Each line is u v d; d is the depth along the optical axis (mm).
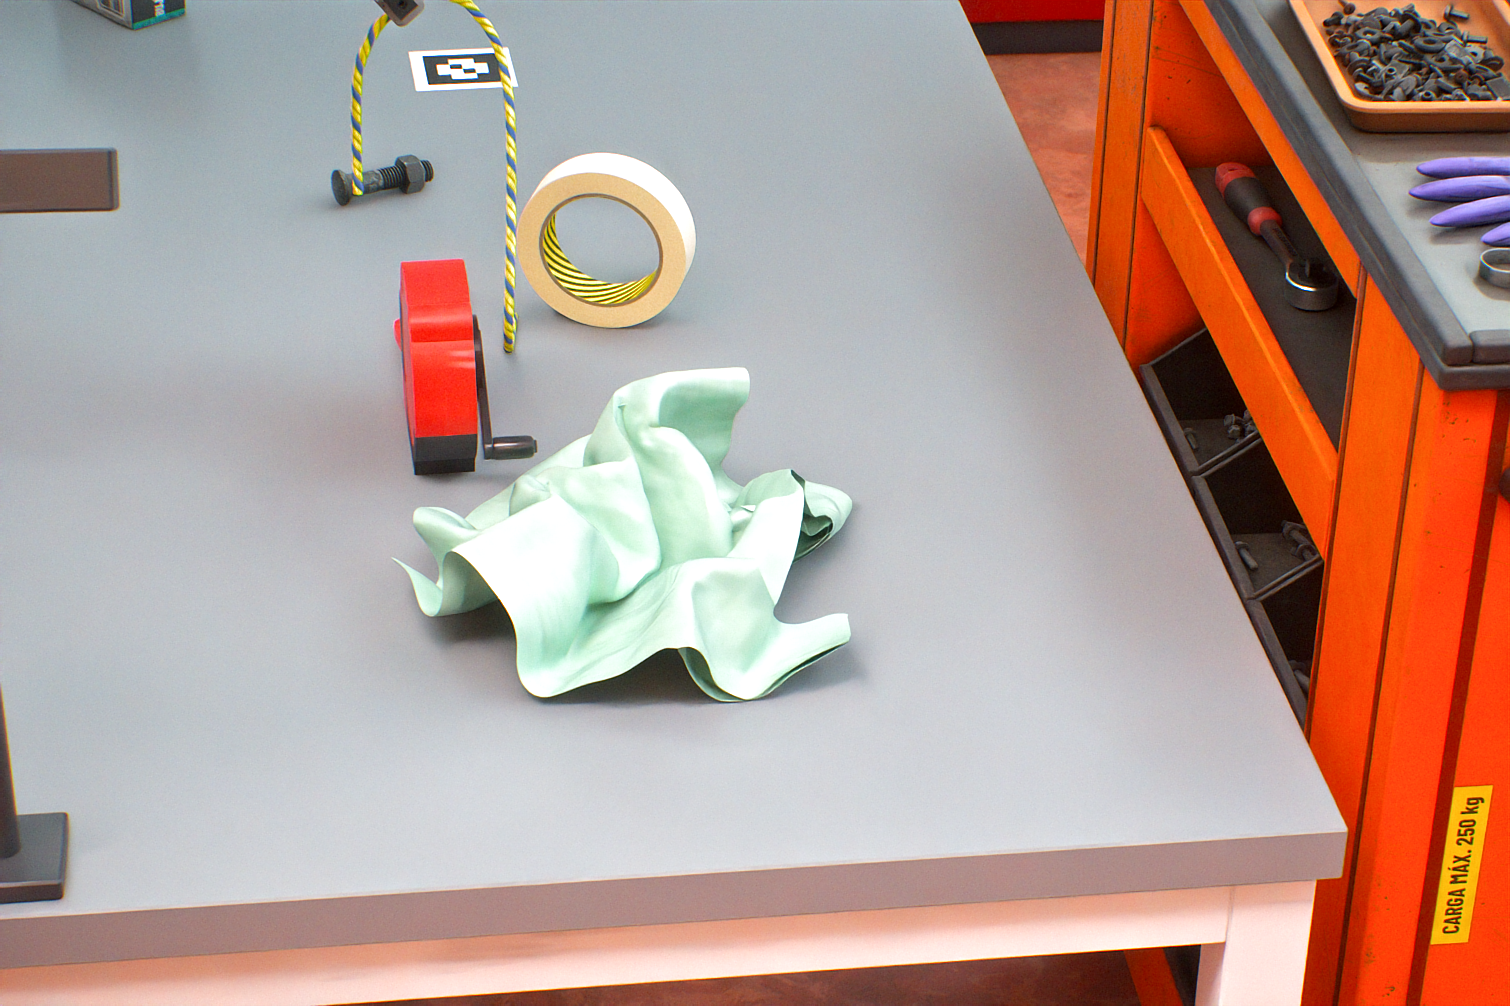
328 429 2032
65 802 1689
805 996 2705
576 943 1681
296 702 1774
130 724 1751
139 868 1644
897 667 1823
